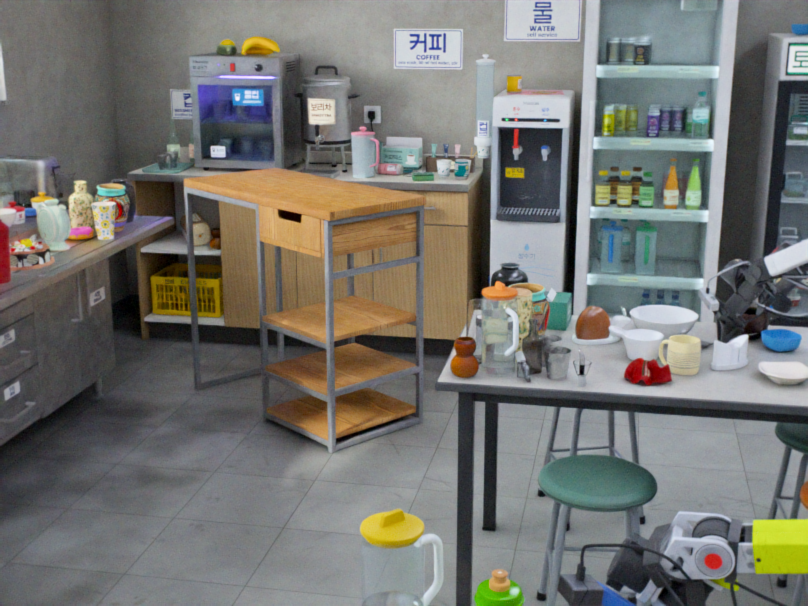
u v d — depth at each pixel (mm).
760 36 5457
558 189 5450
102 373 4975
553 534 3326
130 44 6089
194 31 6001
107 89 6088
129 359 5660
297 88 5841
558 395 2987
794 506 3448
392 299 5616
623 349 3323
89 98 5892
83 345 4786
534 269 5444
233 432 4717
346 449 4539
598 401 2972
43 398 4477
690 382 3041
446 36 5745
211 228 6264
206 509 4014
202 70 5598
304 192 4643
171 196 6213
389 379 4637
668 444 4590
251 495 4125
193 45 6022
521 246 5427
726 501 4077
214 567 3610
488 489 3812
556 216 5319
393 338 5748
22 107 5252
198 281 5890
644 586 1395
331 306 4349
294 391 5202
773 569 1333
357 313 4740
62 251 4199
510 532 3841
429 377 5390
